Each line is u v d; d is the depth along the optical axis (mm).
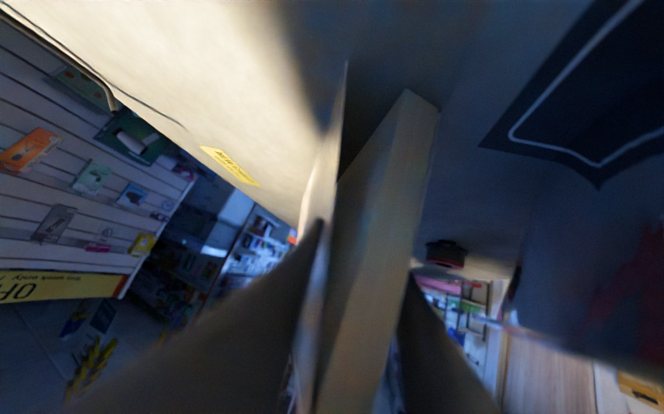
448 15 51
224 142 190
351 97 93
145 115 185
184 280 2621
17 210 645
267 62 88
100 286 995
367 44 68
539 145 80
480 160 103
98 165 795
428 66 68
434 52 63
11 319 1494
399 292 53
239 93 115
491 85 66
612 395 840
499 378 1661
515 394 1461
